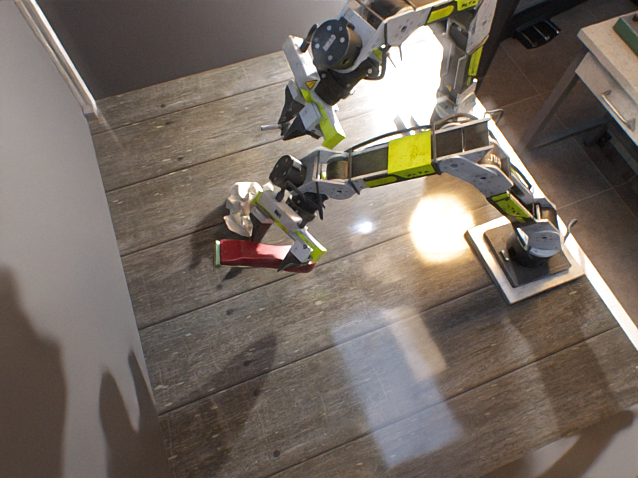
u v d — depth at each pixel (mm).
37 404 502
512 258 1057
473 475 902
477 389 969
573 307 1047
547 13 2626
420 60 1356
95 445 608
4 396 449
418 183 1179
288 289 1054
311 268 1000
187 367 978
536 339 1015
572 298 1056
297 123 774
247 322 1021
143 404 870
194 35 1212
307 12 1282
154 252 1088
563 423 944
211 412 942
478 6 789
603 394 969
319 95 746
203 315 1026
